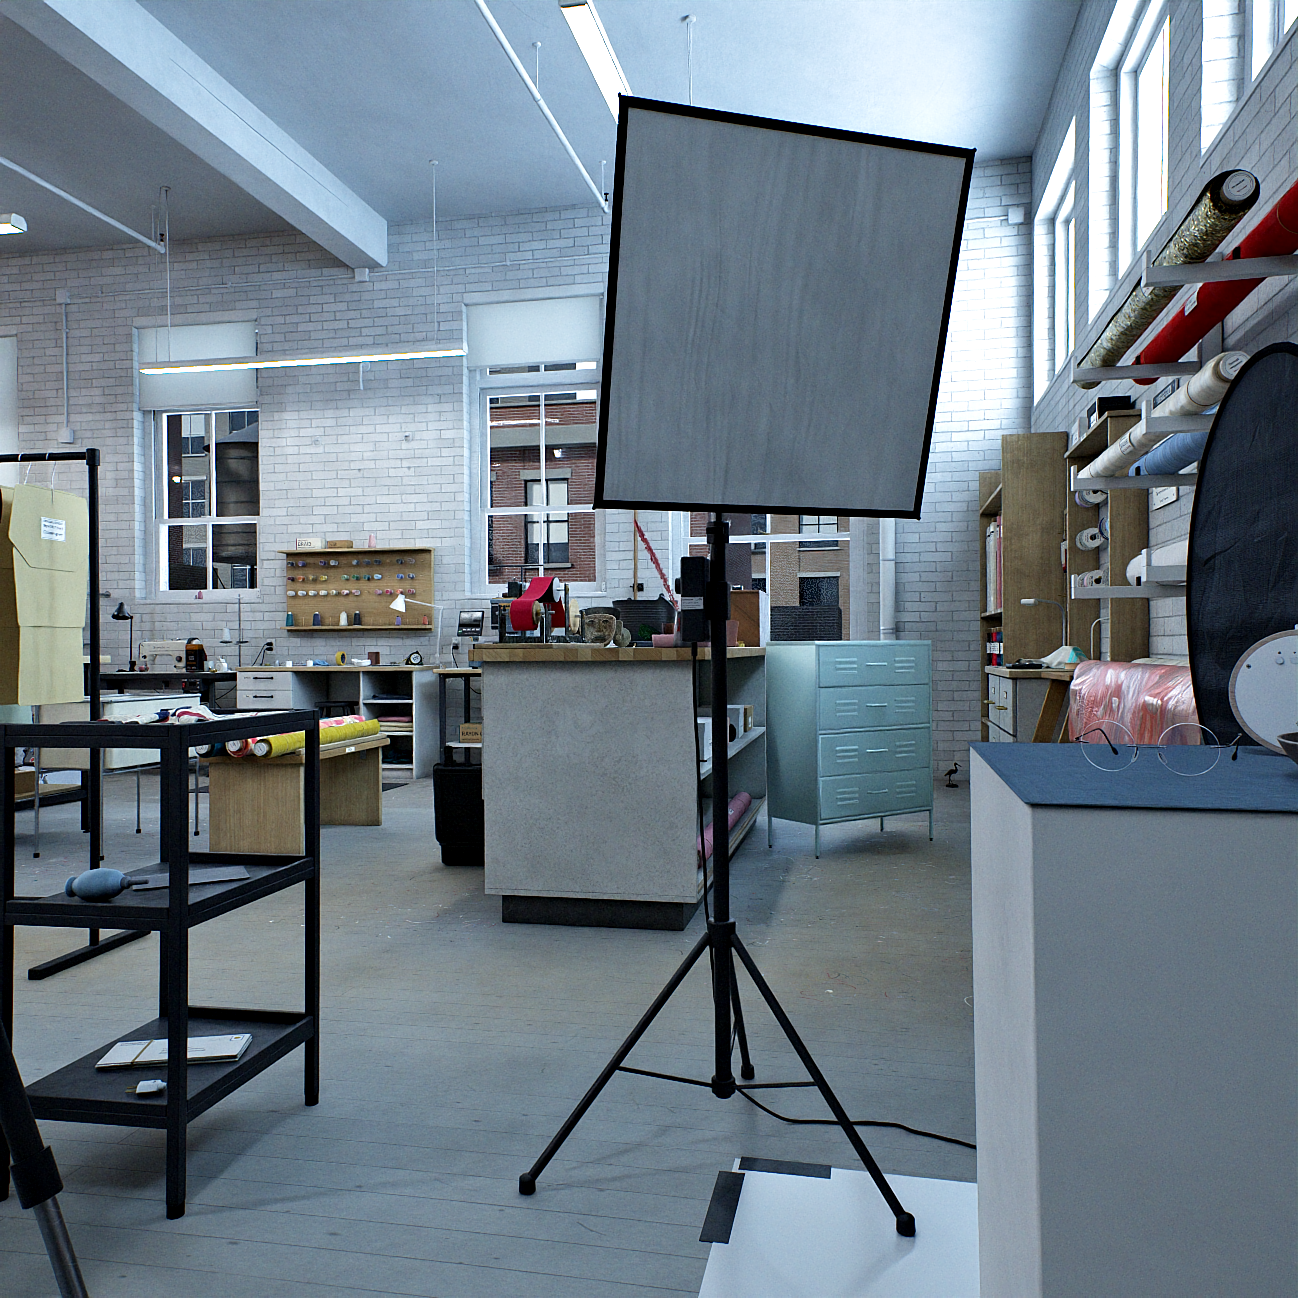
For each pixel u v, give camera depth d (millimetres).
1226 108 3457
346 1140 2009
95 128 6724
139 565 8621
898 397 1750
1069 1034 662
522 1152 1951
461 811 4409
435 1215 1743
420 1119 2091
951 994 2810
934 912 3664
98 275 8645
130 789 7118
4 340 8882
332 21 5580
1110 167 5215
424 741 7629
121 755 4788
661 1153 1942
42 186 7558
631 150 1520
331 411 8217
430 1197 1799
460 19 5557
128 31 5373
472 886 4106
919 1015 2652
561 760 3490
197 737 1797
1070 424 5711
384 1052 2436
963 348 7230
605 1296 1525
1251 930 641
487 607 7946
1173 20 3808
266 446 8333
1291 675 923
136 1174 1900
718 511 1707
